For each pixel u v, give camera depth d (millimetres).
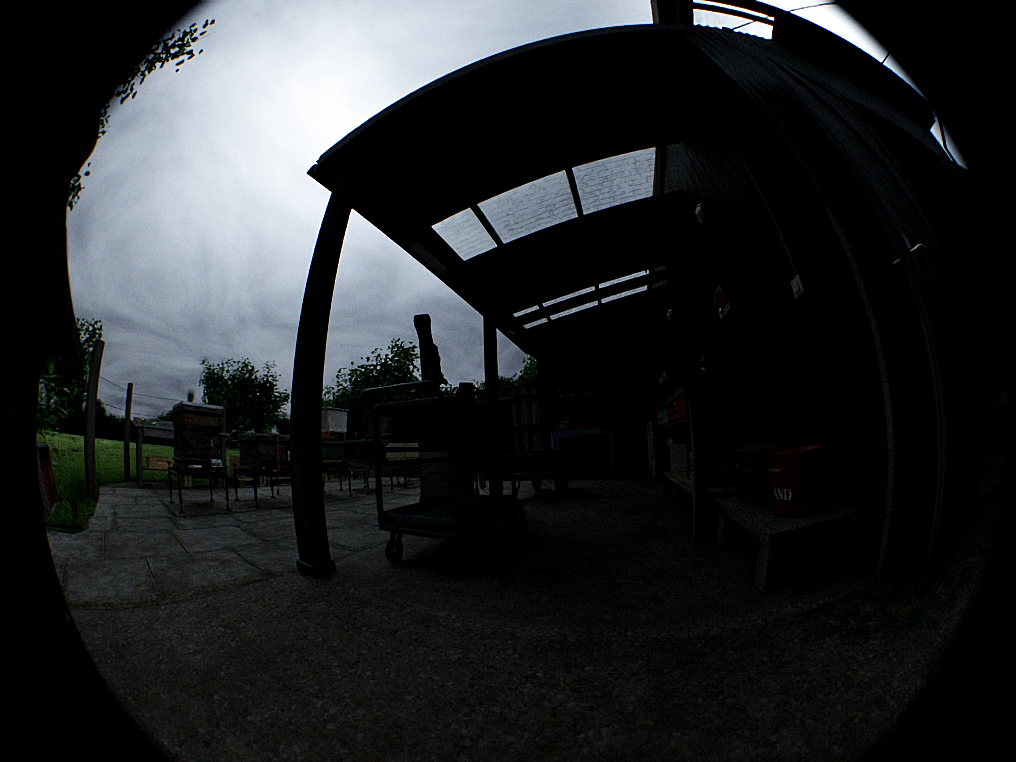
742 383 1461
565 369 5830
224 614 587
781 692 288
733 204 1463
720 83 885
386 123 1411
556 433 5260
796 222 881
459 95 1258
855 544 621
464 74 1127
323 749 248
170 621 375
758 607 668
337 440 3580
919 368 442
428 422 1624
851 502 702
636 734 342
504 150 1900
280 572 1081
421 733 373
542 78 1167
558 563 1443
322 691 432
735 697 348
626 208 2554
